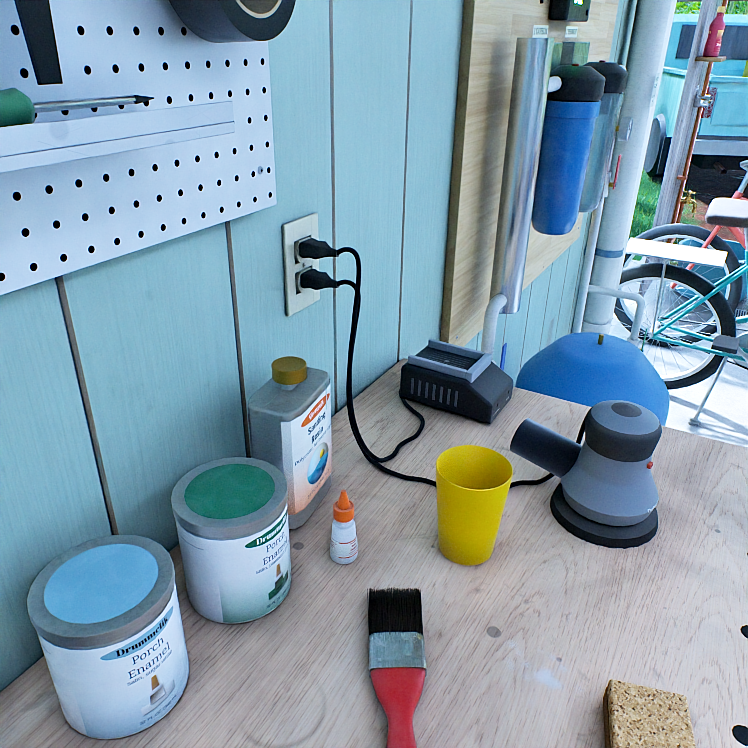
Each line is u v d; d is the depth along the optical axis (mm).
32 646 591
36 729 535
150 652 507
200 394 708
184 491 616
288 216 767
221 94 596
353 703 560
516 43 1131
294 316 830
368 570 698
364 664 595
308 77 736
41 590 506
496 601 663
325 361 926
